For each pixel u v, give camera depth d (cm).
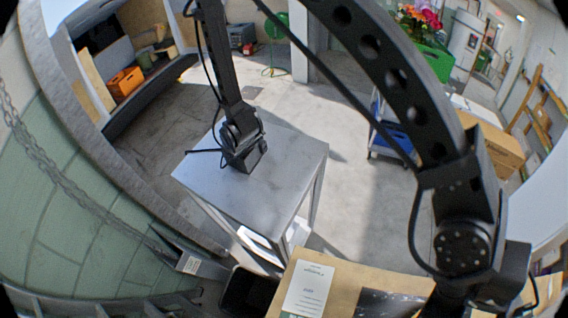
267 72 267.6
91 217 38.2
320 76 252.2
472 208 9.3
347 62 280.4
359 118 195.6
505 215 8.8
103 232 43.0
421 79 8.7
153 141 197.1
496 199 8.5
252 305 99.3
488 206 8.0
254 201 49.6
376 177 151.2
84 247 34.2
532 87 87.0
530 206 31.4
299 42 12.9
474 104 131.5
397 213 130.2
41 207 19.1
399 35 9.3
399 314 30.0
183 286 92.6
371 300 33.6
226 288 74.6
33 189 16.5
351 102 12.8
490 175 8.8
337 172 157.0
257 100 224.4
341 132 184.2
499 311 6.5
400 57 9.0
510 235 40.9
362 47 12.0
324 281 37.8
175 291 85.3
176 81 283.9
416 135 11.1
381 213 132.0
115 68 237.6
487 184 8.3
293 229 106.1
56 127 23.3
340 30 10.8
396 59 9.3
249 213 47.6
